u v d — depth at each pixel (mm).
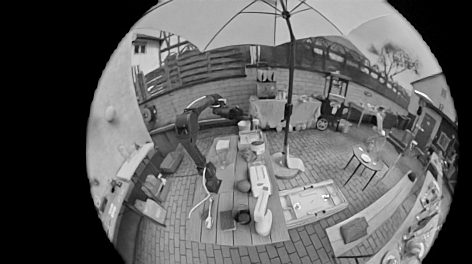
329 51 2166
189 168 1617
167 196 1109
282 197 1313
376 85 2880
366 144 2365
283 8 486
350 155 2000
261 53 2157
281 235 394
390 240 229
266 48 2083
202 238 336
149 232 560
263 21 917
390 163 1144
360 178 1509
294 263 684
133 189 684
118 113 419
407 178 825
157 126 2498
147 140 1145
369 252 569
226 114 601
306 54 2269
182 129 353
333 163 1818
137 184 796
